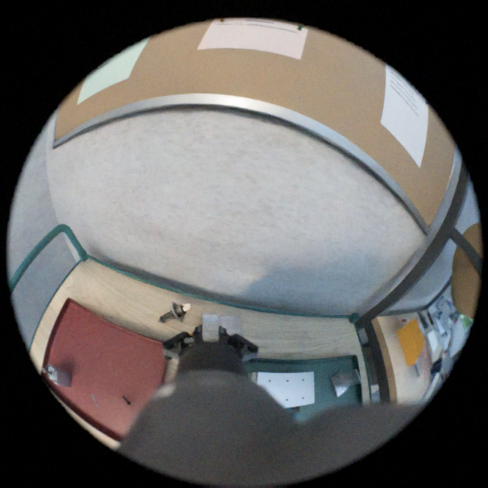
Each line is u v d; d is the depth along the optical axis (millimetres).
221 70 77
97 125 97
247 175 194
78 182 169
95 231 271
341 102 89
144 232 269
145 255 314
